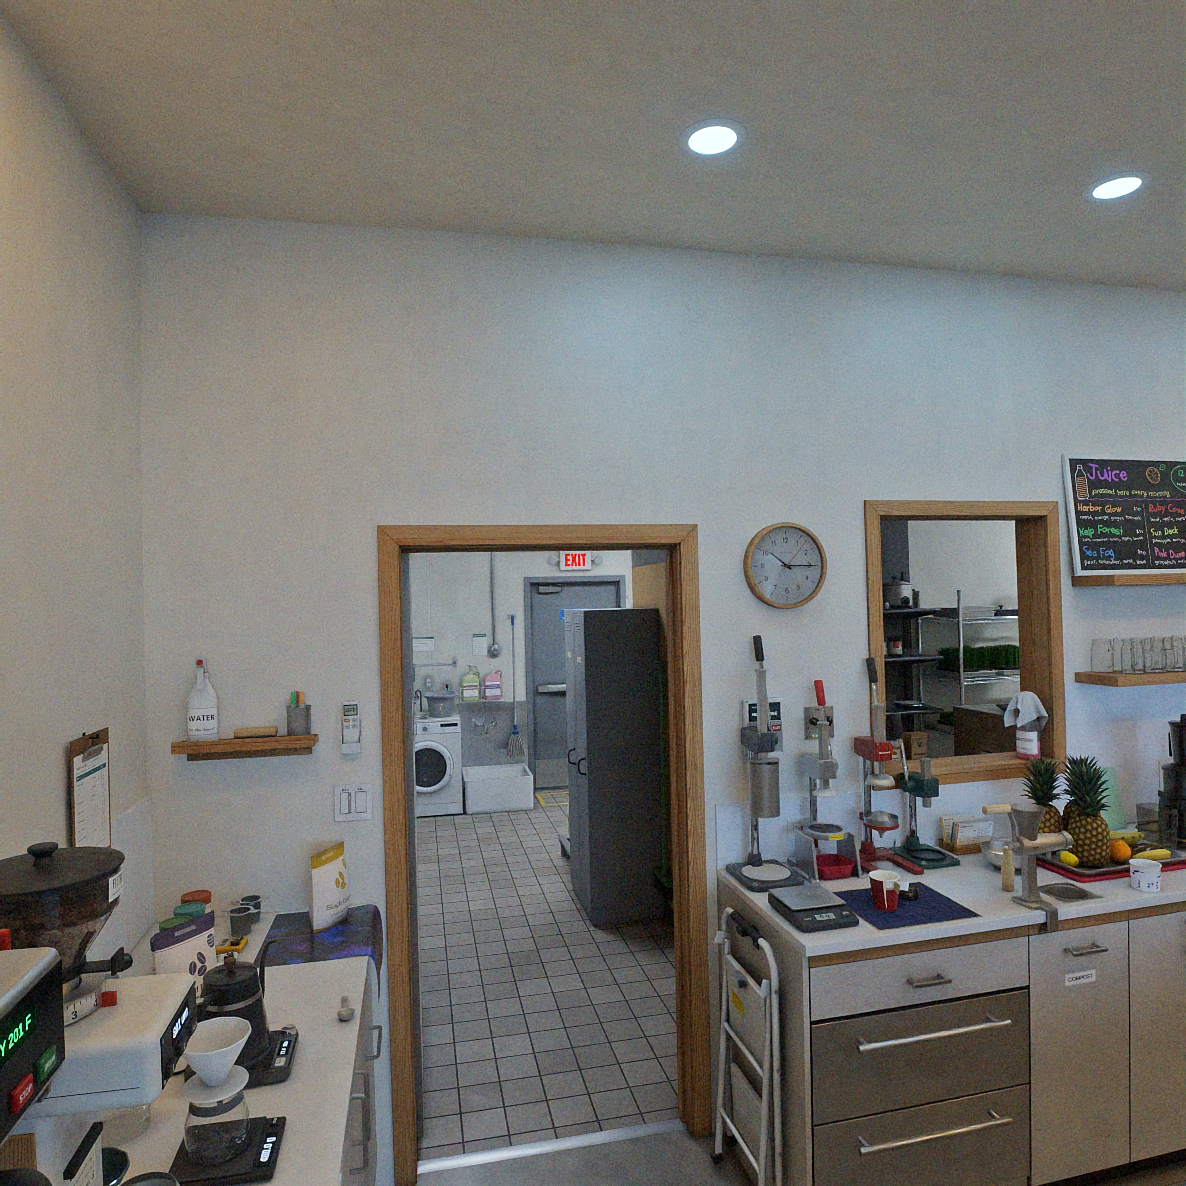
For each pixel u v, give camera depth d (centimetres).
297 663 241.8
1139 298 312.4
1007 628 567.2
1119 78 182.0
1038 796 267.7
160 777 232.8
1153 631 310.0
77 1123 98.2
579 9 158.6
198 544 236.5
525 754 747.4
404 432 250.1
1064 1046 225.1
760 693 256.3
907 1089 214.0
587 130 200.9
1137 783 305.4
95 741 191.3
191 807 234.4
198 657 229.5
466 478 254.0
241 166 212.4
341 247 247.2
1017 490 297.7
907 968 214.7
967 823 274.7
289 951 210.0
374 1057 211.4
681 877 270.9
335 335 246.3
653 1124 271.1
